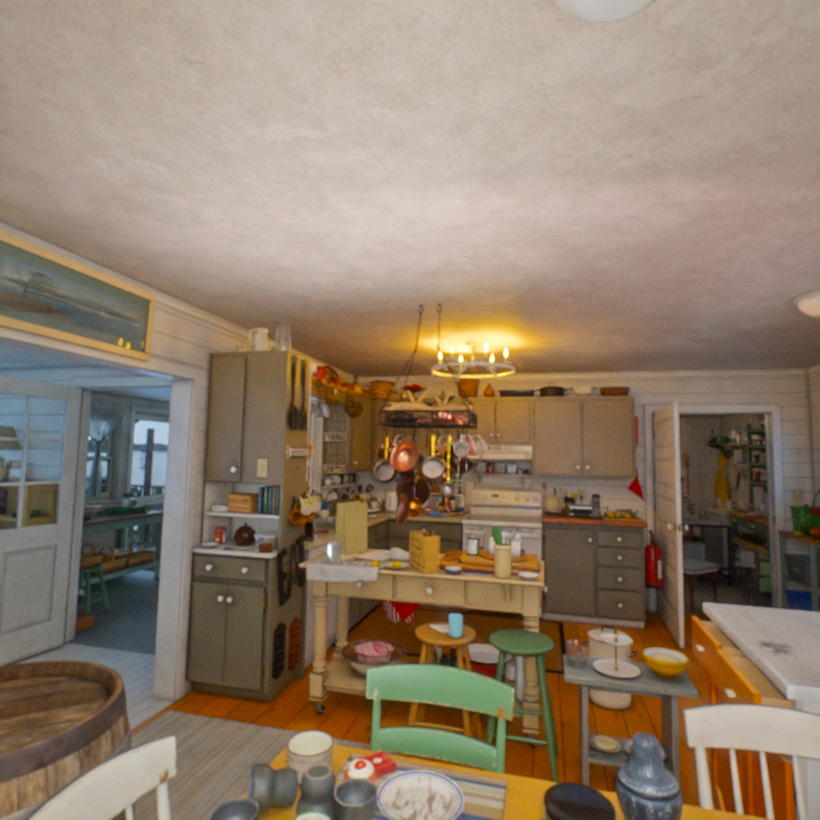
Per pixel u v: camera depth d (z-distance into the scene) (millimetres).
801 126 1454
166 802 1106
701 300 3047
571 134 1510
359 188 1840
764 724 1296
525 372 5743
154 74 1302
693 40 1164
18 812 1051
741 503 7371
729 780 1999
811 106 1372
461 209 1982
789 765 1478
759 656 1673
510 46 1191
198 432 3438
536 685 2776
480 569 2873
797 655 1685
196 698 3243
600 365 5224
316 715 3061
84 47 1219
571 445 5338
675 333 3850
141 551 6254
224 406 3471
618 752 2508
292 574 3459
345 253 2439
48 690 1410
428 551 2834
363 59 1239
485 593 2870
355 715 3070
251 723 2956
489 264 2543
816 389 4984
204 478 3483
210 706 3144
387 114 1438
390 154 1629
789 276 2627
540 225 2105
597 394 5623
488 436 5560
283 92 1358
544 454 5398
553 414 5410
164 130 1529
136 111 1446
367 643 3328
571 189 1819
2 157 1688
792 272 2571
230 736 2806
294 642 3458
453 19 1121
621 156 1615
